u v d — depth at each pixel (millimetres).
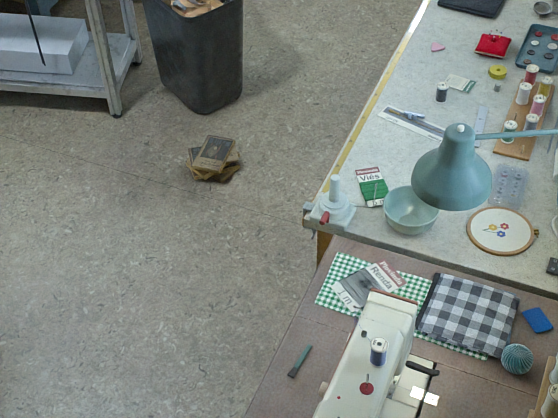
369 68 3697
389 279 1972
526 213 2102
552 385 1173
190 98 3485
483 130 2303
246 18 3970
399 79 2458
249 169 3314
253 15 3984
